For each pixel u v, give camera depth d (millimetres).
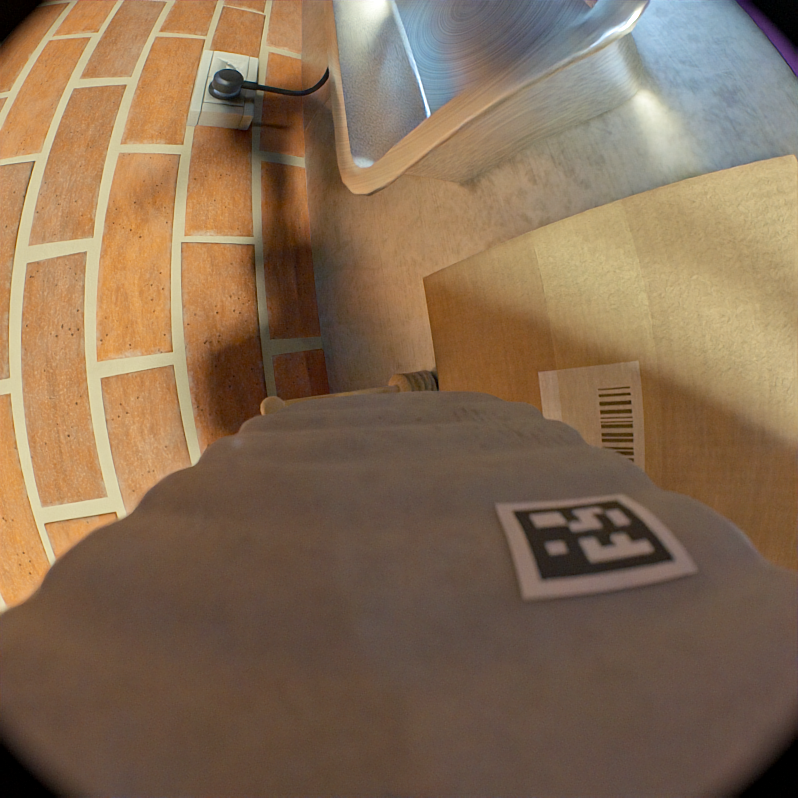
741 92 50
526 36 111
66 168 173
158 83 215
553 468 53
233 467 62
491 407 100
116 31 159
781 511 69
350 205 271
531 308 154
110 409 216
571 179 127
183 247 255
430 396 123
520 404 103
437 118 104
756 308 74
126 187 216
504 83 79
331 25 149
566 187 130
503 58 127
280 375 311
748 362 80
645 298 110
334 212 293
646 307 111
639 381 118
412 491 50
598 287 126
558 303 142
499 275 165
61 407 189
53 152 159
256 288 301
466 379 194
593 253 124
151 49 198
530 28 107
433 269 207
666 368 108
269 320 309
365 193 146
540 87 88
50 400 182
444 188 188
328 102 281
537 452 63
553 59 63
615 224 113
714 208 78
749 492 81
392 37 171
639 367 117
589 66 72
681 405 104
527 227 151
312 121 312
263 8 278
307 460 68
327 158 293
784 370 68
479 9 123
